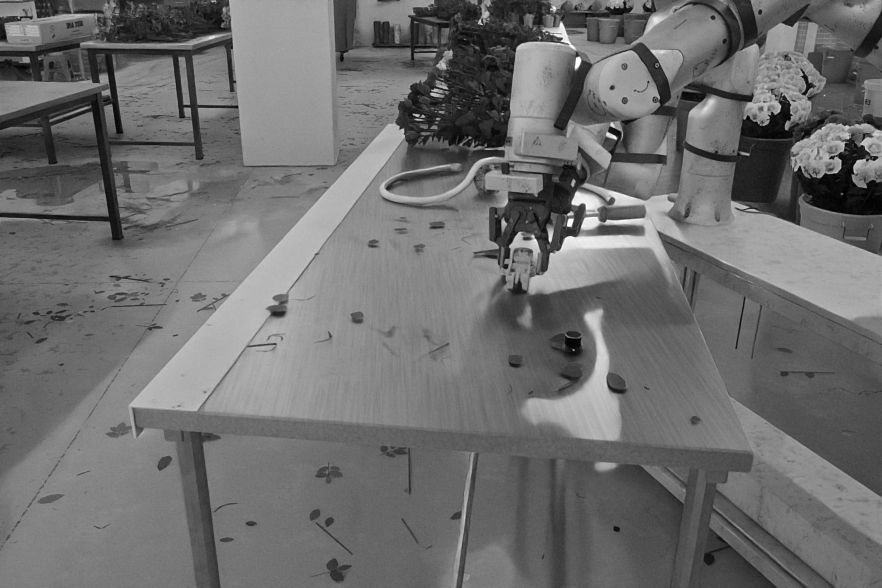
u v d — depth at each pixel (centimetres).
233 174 529.8
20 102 328.1
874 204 318.8
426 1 1306.6
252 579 184.3
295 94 532.2
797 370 281.6
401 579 184.8
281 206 462.3
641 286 129.8
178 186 500.7
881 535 162.8
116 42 542.9
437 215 165.0
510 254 143.4
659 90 115.2
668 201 211.6
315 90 531.9
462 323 116.0
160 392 96.4
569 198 139.0
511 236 134.4
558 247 129.1
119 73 985.3
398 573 186.6
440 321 116.5
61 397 259.7
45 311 322.5
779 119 459.9
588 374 102.0
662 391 98.1
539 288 128.6
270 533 199.2
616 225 159.8
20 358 284.6
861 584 156.3
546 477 221.8
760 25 119.7
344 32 1092.7
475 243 148.8
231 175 527.3
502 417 92.2
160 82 917.4
